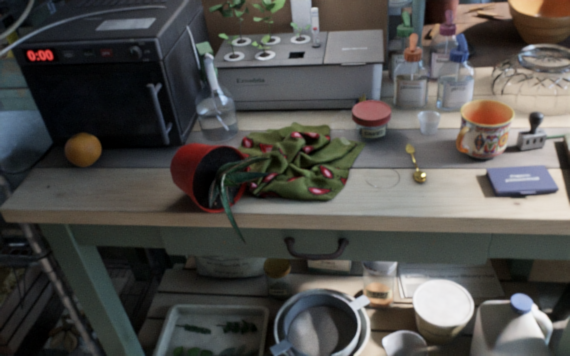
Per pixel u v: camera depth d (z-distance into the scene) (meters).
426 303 1.372
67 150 1.046
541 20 1.272
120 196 0.990
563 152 0.959
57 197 1.008
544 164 0.937
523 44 1.373
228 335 1.470
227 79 1.144
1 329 1.543
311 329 1.408
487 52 1.358
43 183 1.051
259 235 0.972
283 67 1.106
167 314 1.510
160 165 1.059
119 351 1.307
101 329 1.257
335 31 1.277
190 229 0.988
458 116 1.092
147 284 1.979
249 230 0.968
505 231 0.856
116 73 1.025
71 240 1.070
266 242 0.981
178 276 1.672
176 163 0.917
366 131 1.030
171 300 1.596
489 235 0.894
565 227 0.834
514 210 0.851
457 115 1.095
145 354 1.473
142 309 1.885
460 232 0.899
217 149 0.890
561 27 1.279
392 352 1.377
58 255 1.105
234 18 1.293
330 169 0.967
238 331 1.476
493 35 1.436
